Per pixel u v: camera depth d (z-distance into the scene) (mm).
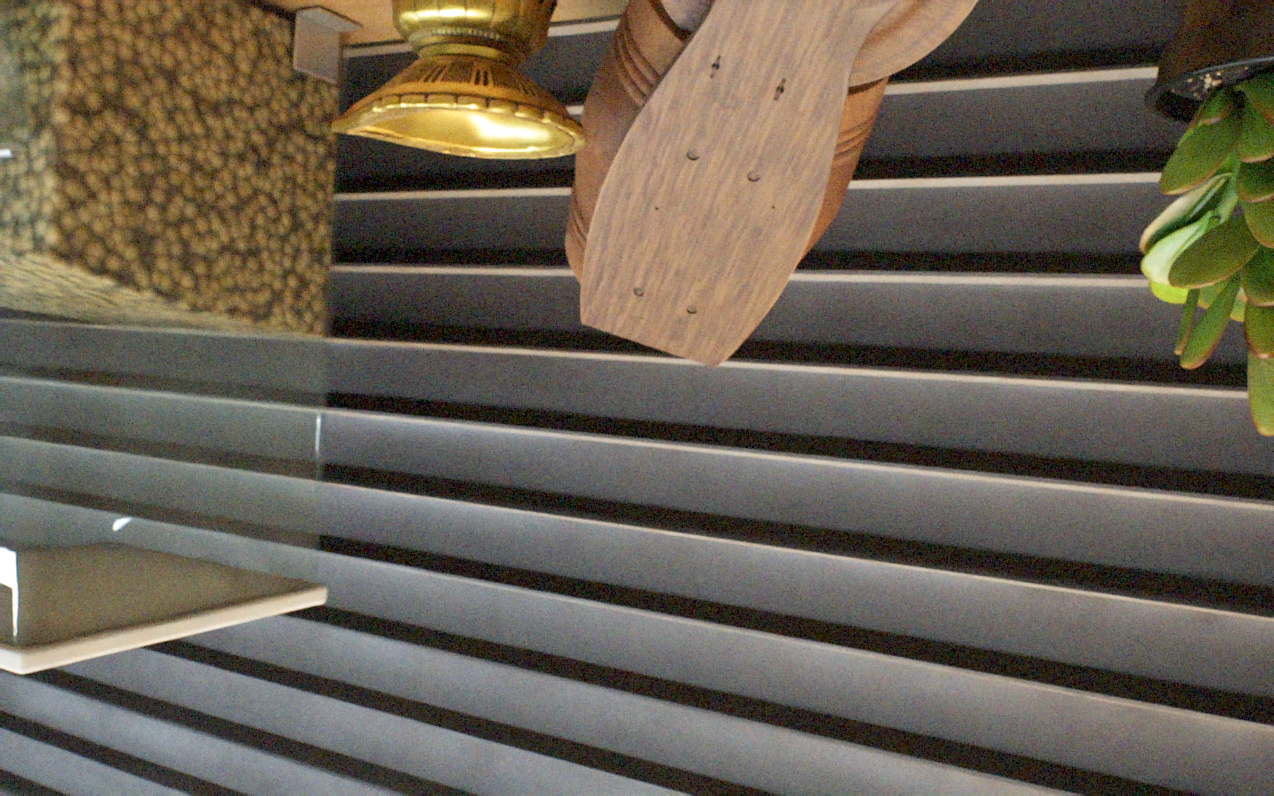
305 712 979
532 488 866
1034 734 686
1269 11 380
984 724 700
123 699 1084
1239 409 633
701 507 796
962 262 704
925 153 723
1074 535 676
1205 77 426
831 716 747
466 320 899
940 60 720
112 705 1084
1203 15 408
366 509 946
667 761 807
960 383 706
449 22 450
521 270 860
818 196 491
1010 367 686
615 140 519
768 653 770
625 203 517
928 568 704
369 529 945
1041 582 672
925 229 721
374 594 943
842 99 451
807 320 759
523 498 862
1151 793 649
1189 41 407
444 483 903
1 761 1191
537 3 461
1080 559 674
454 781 900
